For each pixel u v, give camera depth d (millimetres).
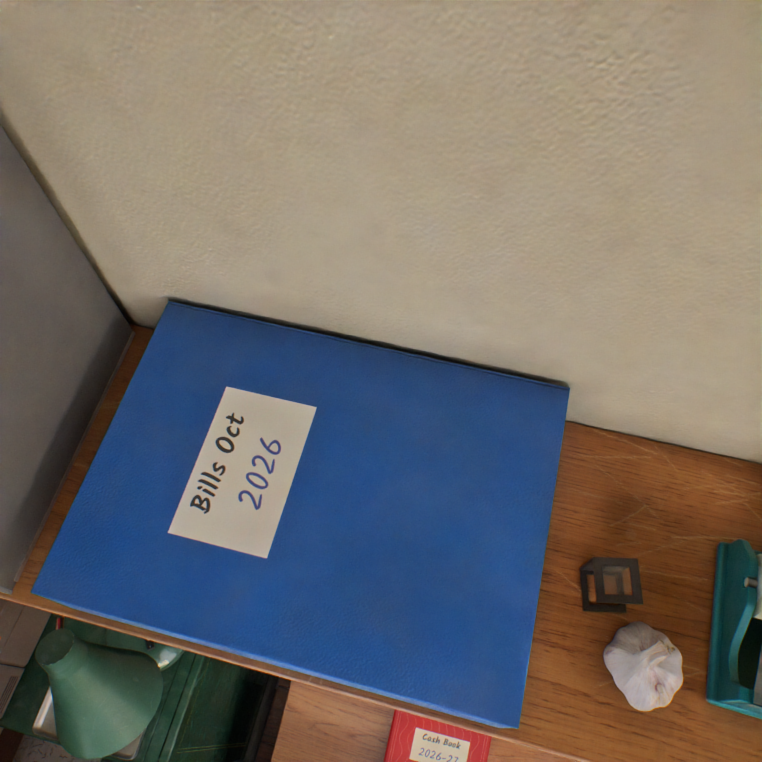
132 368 662
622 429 622
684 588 563
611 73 317
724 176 352
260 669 539
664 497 598
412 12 315
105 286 631
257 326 597
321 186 436
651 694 493
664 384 539
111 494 529
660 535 583
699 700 525
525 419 554
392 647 477
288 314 591
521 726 519
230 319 600
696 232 390
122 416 559
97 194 505
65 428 594
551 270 452
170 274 581
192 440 549
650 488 602
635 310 466
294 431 551
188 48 366
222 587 497
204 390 569
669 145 344
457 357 583
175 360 582
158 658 1207
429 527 515
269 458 541
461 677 468
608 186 377
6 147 454
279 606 490
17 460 537
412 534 513
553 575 569
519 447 543
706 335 471
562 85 329
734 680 504
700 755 509
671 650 472
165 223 516
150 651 1209
